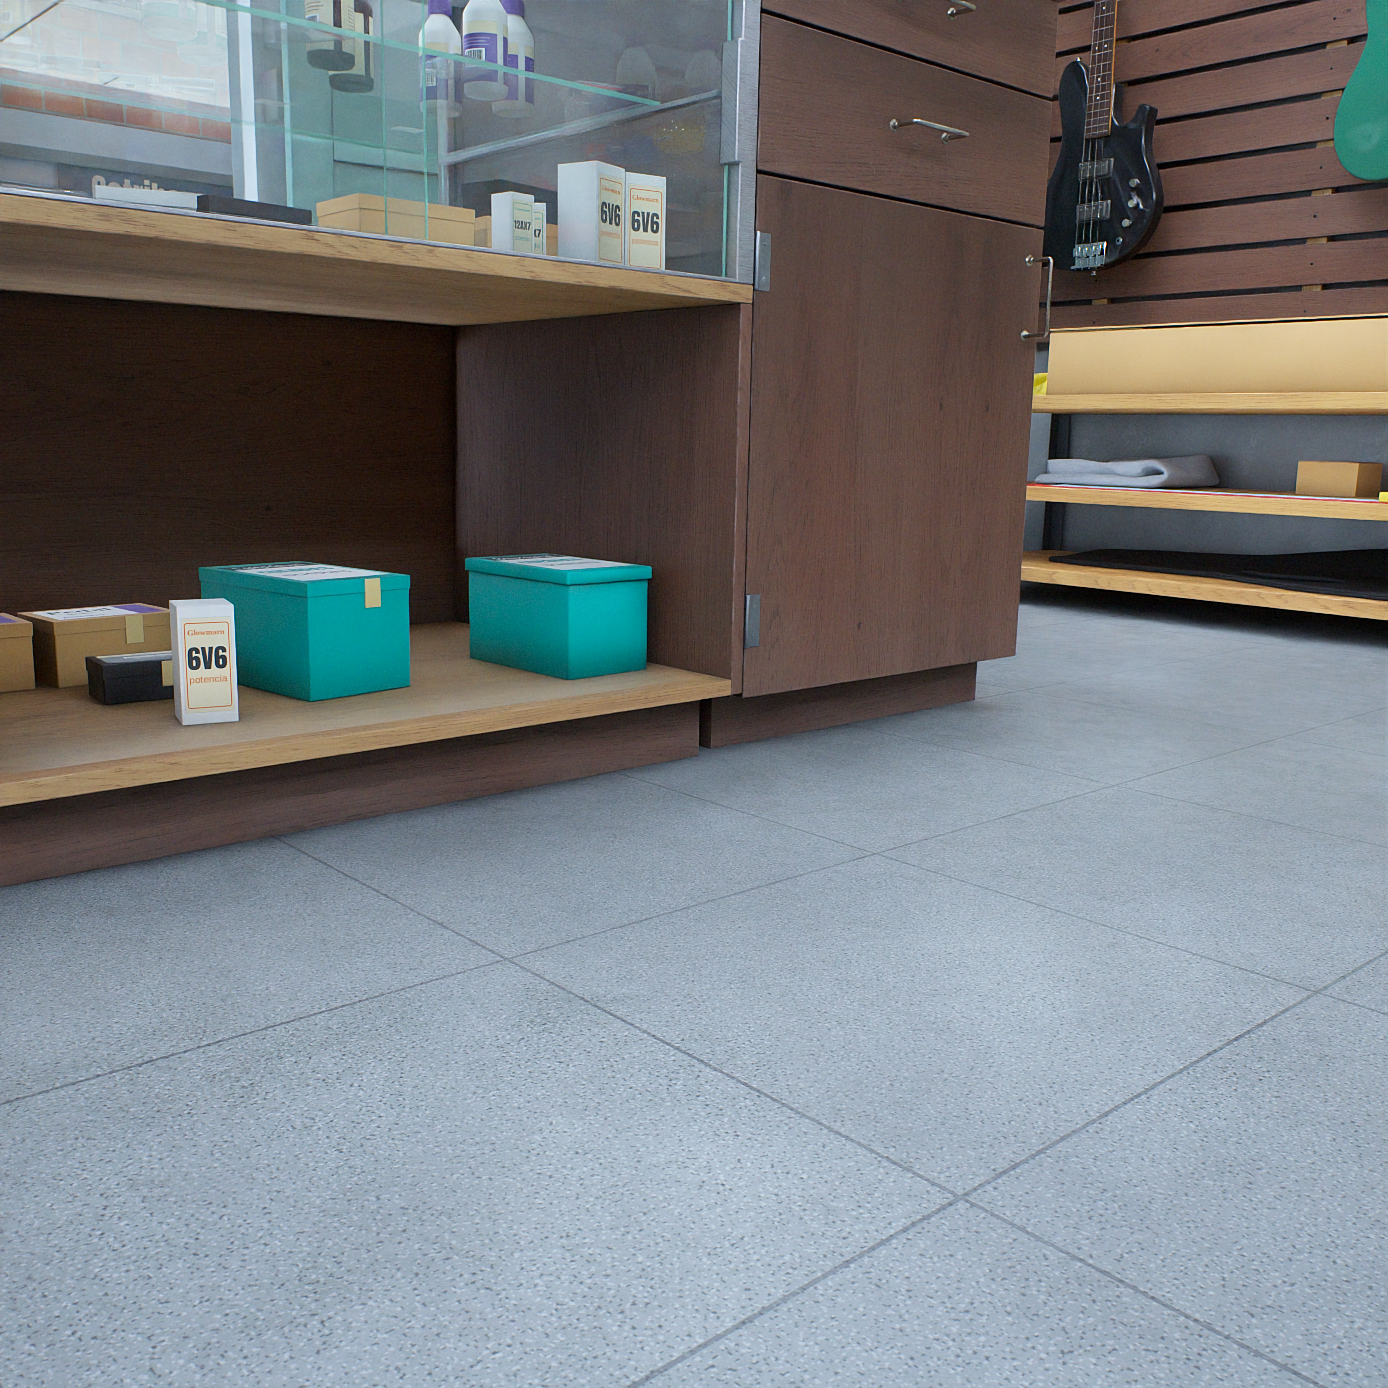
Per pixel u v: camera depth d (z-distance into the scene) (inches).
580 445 66.70
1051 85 69.47
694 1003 35.36
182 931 39.64
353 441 71.28
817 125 59.02
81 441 62.29
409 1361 21.58
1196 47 122.27
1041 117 69.33
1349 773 61.75
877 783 58.23
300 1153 27.68
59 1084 30.35
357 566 72.56
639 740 60.00
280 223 43.67
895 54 61.57
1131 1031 34.22
